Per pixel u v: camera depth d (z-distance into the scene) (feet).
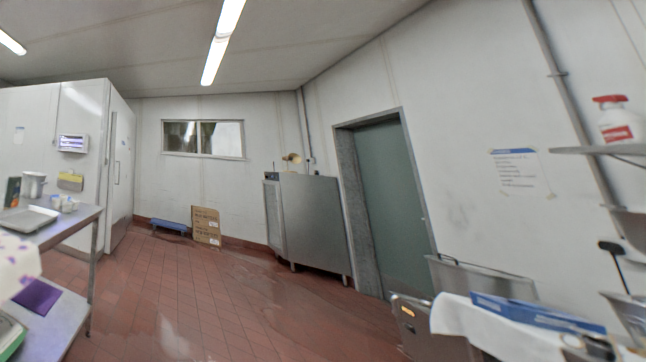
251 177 12.021
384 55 6.885
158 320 5.270
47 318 4.127
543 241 3.924
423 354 4.371
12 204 4.013
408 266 6.703
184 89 13.727
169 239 11.379
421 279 6.349
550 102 3.843
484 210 4.673
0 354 3.071
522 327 2.865
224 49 8.400
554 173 3.806
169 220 13.530
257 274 8.399
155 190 14.340
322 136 9.810
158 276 7.394
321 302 6.902
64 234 3.284
